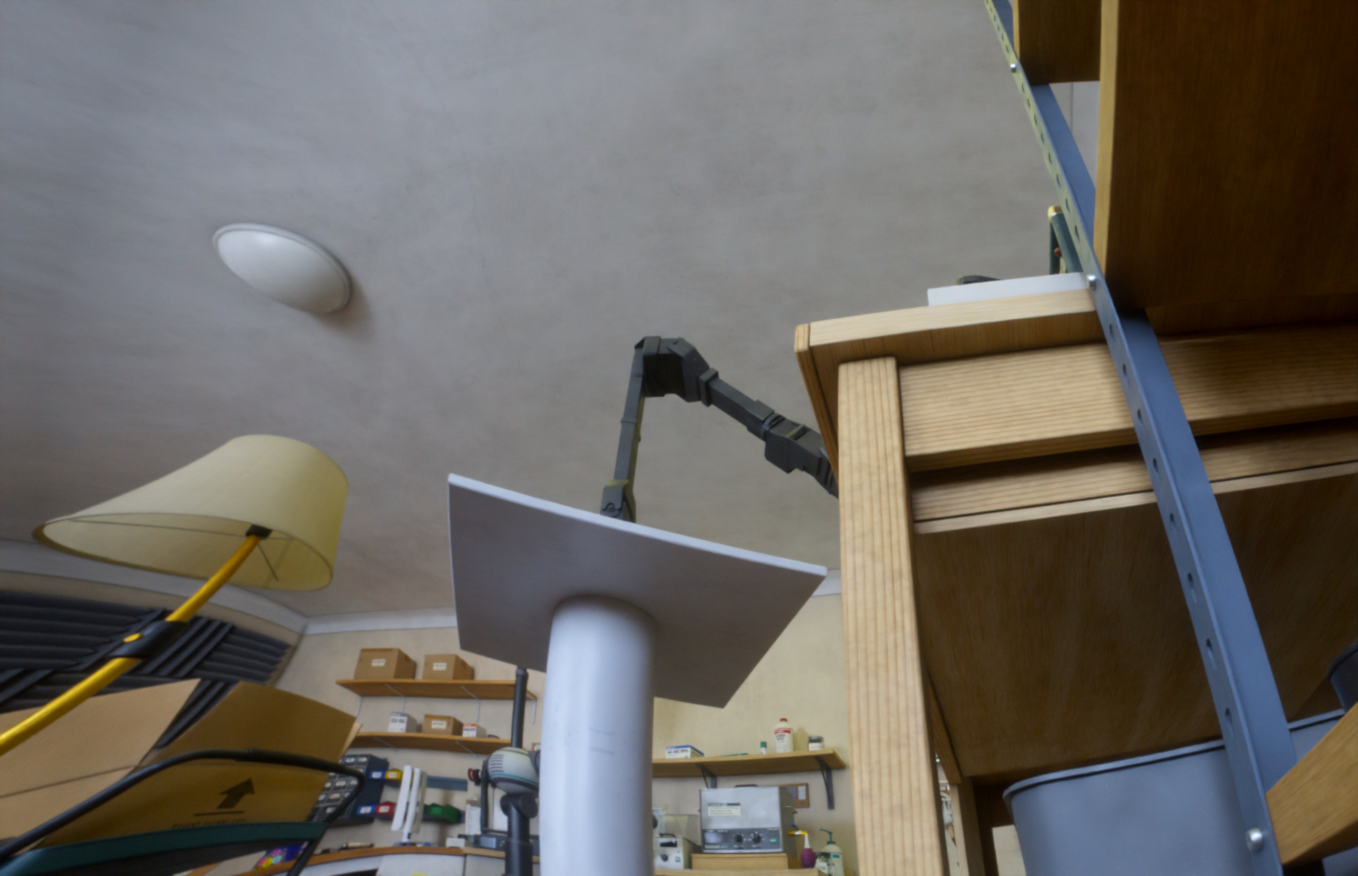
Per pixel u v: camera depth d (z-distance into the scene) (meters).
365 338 2.064
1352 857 0.391
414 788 2.652
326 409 2.260
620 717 0.752
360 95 1.467
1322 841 0.251
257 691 1.328
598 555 0.756
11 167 1.574
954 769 0.973
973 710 0.828
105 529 1.115
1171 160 0.450
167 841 1.198
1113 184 0.460
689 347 1.103
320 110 1.479
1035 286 0.613
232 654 3.100
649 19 1.557
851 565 0.478
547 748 0.705
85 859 1.139
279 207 1.646
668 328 2.389
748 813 2.569
